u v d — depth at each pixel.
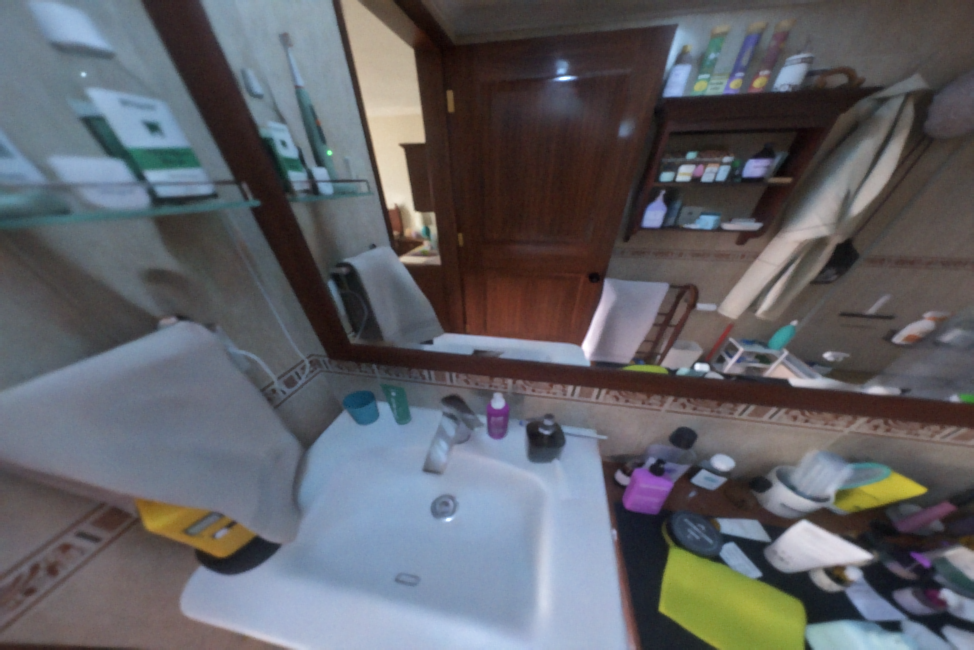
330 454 0.609
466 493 0.649
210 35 0.302
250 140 0.359
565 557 0.442
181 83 0.352
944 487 0.576
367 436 0.651
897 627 0.440
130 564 0.397
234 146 0.363
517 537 0.551
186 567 0.467
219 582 0.417
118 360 0.307
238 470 0.396
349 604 0.394
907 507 0.571
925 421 0.446
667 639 0.430
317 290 0.501
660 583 0.489
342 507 0.564
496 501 0.629
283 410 0.612
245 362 0.511
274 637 0.367
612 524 0.577
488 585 0.453
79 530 0.345
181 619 0.470
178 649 0.471
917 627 0.427
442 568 0.481
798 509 0.552
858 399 0.446
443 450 0.517
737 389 0.474
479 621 0.380
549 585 0.412
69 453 0.265
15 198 0.221
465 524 0.591
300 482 0.553
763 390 0.468
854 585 0.477
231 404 0.417
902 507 0.576
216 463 0.371
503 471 0.597
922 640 0.414
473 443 0.632
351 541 0.527
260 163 0.375
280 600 0.398
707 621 0.444
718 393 0.486
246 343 0.514
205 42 0.302
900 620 0.447
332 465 0.586
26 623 0.316
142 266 0.368
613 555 0.444
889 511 0.584
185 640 0.480
